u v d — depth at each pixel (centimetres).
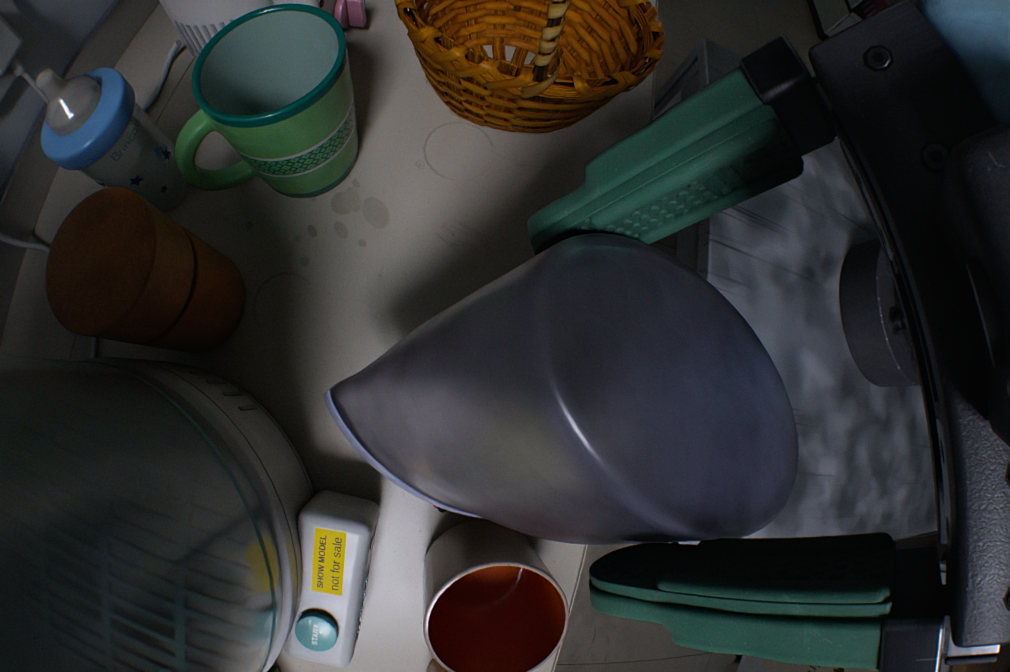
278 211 26.7
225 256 24.7
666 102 41.2
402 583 25.1
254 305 25.6
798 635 5.2
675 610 7.2
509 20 30.8
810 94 5.8
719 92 6.9
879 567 5.3
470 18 29.6
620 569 9.2
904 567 5.2
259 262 26.0
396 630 24.5
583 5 28.1
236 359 24.9
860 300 30.1
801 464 29.3
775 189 32.5
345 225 27.6
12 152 17.4
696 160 7.5
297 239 26.8
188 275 17.9
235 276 24.3
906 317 6.4
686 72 38.1
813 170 34.4
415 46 22.4
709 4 168.0
